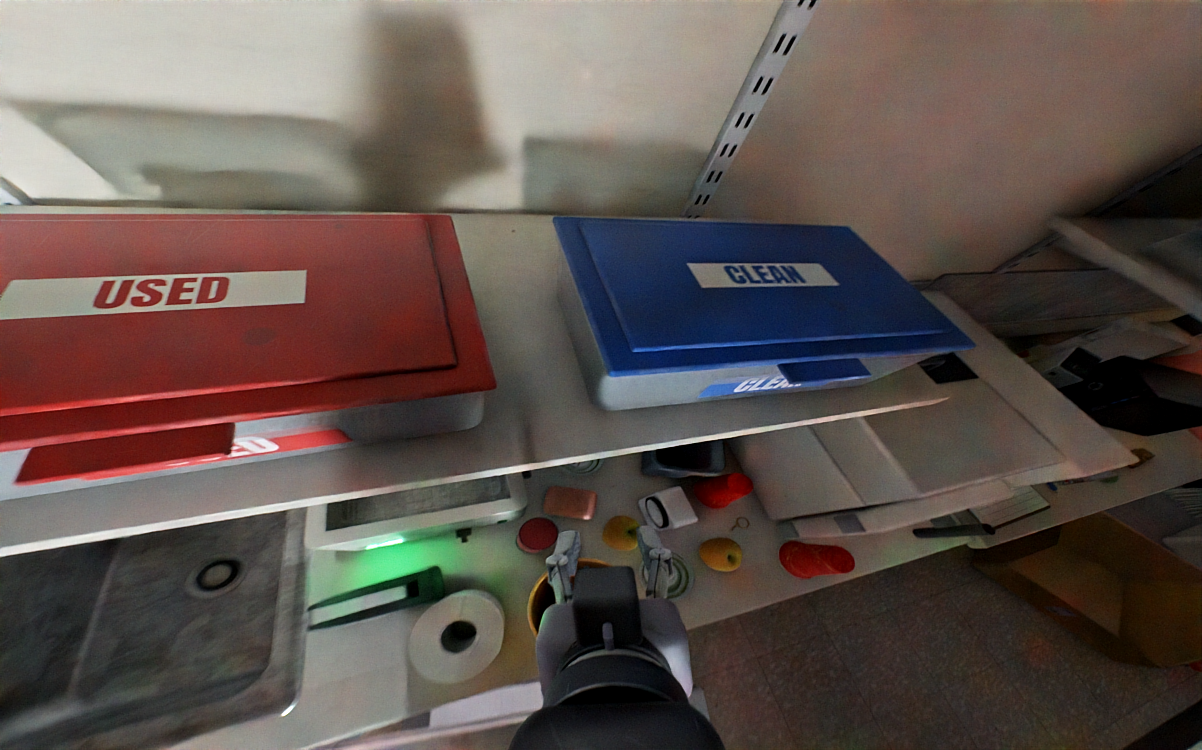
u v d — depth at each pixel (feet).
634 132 1.215
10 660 1.720
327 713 1.625
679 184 1.438
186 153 1.014
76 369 0.495
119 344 0.526
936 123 1.424
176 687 1.957
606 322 0.726
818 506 2.022
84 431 0.465
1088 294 3.491
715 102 1.180
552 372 0.967
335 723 1.611
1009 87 1.346
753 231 1.003
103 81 0.852
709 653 4.358
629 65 1.038
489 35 0.918
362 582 1.920
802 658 4.481
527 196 1.350
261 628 2.150
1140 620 5.243
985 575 5.483
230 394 0.522
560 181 1.322
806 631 4.661
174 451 0.476
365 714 1.642
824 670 4.445
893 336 0.850
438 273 0.731
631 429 0.905
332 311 0.620
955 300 2.971
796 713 4.158
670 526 2.014
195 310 0.578
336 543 1.561
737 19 0.992
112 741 1.479
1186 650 4.683
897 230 2.000
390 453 0.777
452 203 1.314
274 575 2.303
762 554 2.336
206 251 0.652
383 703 1.671
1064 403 2.019
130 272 0.600
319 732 1.588
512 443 0.834
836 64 1.149
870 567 2.398
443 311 0.661
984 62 1.241
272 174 1.107
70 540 0.624
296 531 1.998
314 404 0.534
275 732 1.568
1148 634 5.057
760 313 0.801
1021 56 1.248
